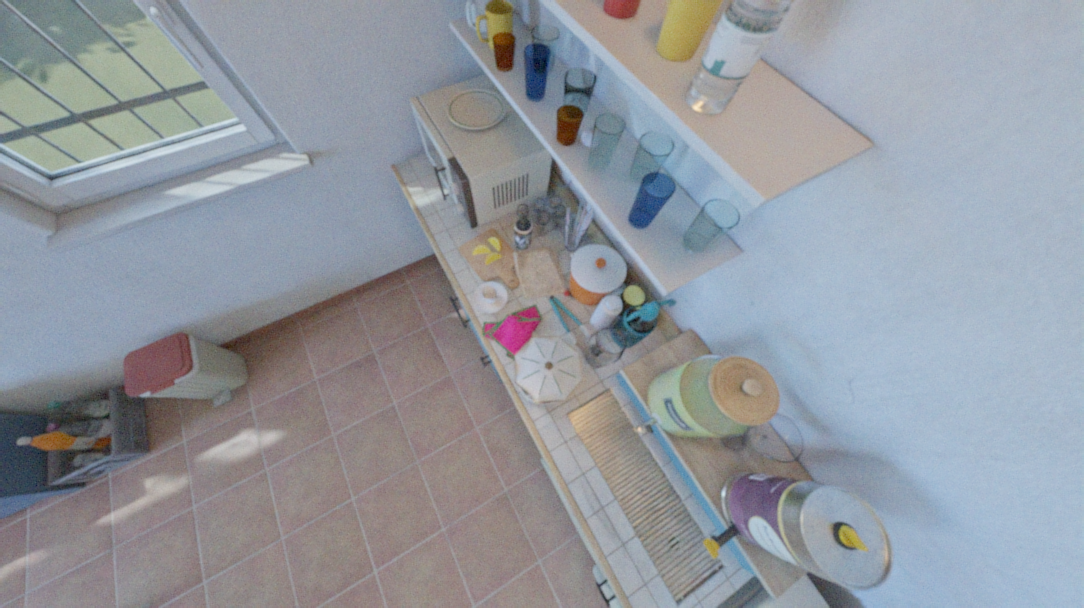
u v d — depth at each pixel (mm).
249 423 1786
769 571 739
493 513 1646
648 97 480
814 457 787
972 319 437
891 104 414
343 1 931
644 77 485
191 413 1799
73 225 1067
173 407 1809
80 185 1032
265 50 936
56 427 1462
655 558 877
